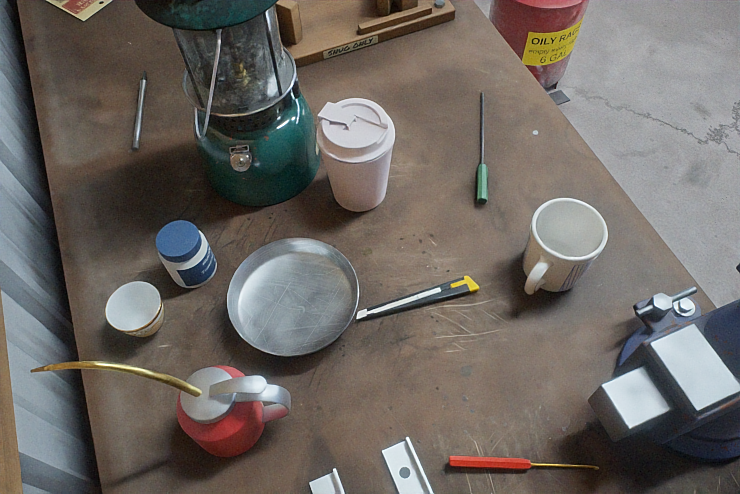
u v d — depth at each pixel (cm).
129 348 70.4
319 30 94.7
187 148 85.7
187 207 80.4
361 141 68.8
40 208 88.8
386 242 76.8
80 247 77.7
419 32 96.8
